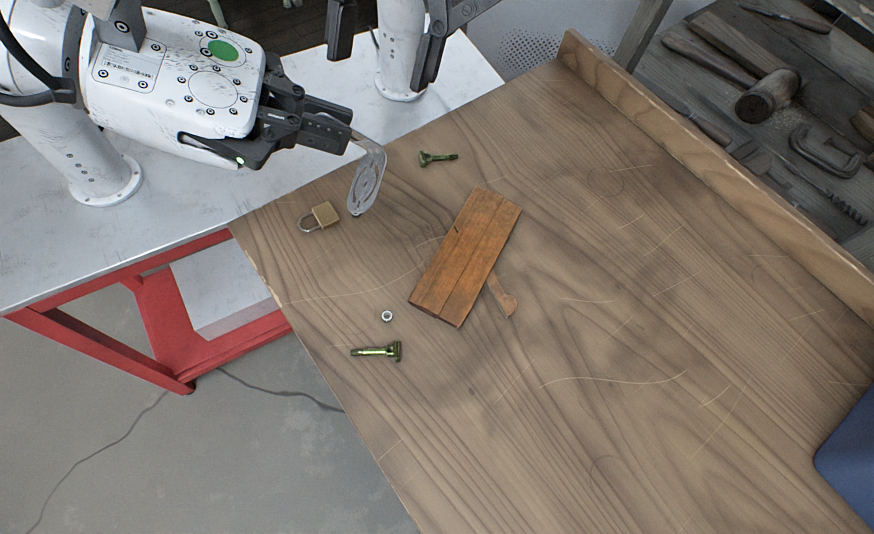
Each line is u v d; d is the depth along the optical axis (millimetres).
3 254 783
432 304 643
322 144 362
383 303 662
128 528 1240
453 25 311
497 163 795
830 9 2524
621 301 692
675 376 646
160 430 1353
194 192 866
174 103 296
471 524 545
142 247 808
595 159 815
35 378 1392
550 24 1652
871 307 687
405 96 1006
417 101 1015
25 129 675
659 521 562
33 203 830
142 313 1364
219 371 1440
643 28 872
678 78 1046
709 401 633
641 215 767
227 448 1344
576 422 607
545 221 748
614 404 621
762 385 650
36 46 267
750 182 739
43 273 773
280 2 2249
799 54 1117
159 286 1394
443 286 657
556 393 622
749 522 569
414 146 799
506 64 1818
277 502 1292
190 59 310
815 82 1075
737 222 775
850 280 692
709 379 648
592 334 665
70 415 1354
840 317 708
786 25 1166
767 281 727
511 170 791
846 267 687
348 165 769
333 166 918
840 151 980
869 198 927
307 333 634
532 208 758
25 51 247
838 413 639
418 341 640
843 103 1050
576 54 885
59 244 799
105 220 826
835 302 719
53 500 1254
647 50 1082
